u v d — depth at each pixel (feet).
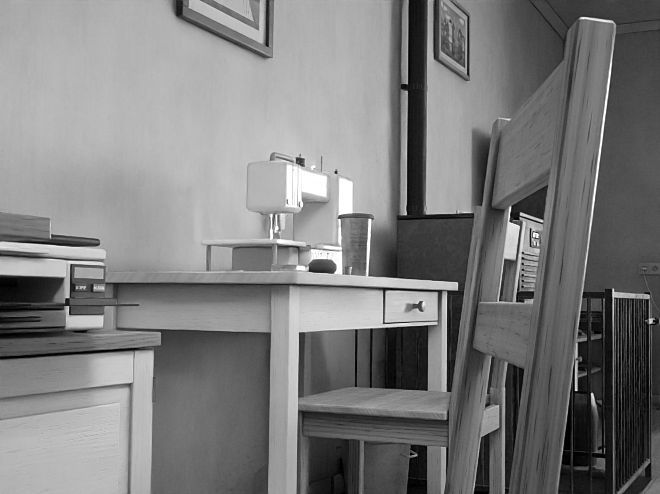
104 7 7.192
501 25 17.175
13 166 6.329
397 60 12.579
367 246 7.668
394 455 9.657
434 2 13.925
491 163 3.229
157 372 7.740
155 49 7.766
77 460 4.715
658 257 20.697
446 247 11.061
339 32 10.960
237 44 8.892
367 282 7.078
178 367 8.006
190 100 8.212
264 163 7.526
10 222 2.720
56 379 4.578
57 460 4.587
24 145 6.423
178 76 8.055
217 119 8.597
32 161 6.489
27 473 4.406
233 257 7.563
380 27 12.066
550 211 2.083
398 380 11.240
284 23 9.764
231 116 8.814
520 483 2.029
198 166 8.312
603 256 21.226
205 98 8.424
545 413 2.032
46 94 6.619
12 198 6.318
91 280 5.025
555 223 2.055
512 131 2.948
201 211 8.346
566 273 2.047
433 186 13.794
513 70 17.890
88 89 7.017
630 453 10.771
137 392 5.143
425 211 12.498
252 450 9.086
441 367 8.839
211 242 7.254
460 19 14.895
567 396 2.036
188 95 8.186
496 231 3.209
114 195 7.273
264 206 7.501
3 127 6.253
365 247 7.650
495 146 3.227
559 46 21.522
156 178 7.758
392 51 12.423
